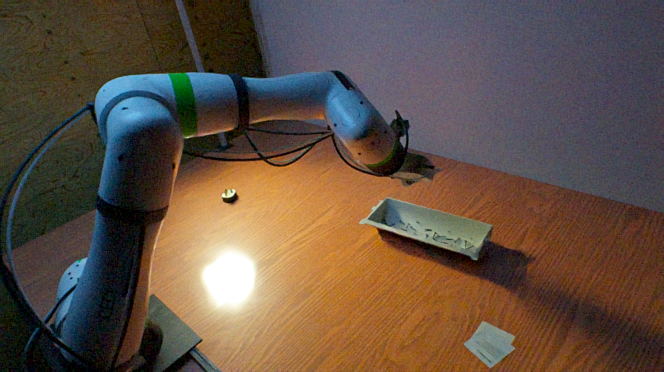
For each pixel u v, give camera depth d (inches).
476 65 52.16
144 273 27.19
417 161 39.26
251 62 92.34
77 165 72.41
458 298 39.90
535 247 44.14
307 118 36.95
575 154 49.19
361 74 65.73
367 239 49.10
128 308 25.93
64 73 67.25
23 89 63.93
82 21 67.07
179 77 30.74
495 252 44.35
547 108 48.81
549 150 51.09
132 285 26.63
